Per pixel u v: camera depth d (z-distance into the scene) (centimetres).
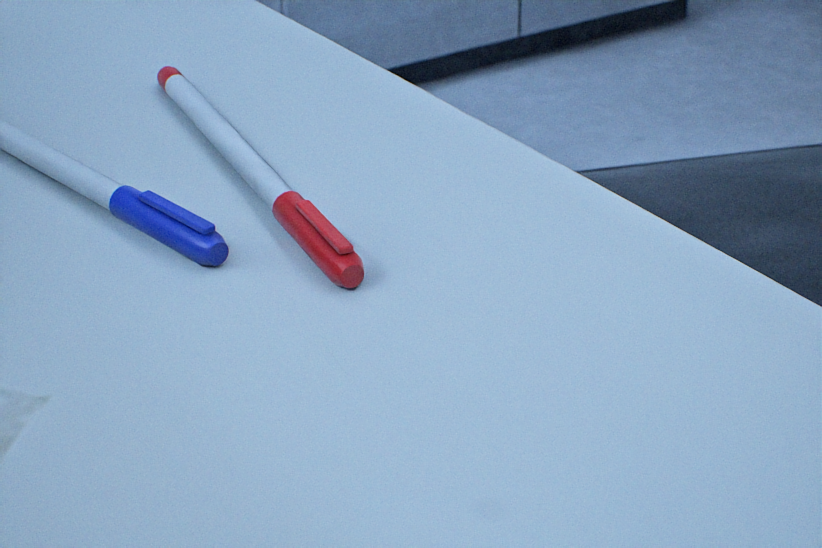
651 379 33.4
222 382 33.7
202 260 38.3
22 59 53.0
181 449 31.4
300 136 46.1
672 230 39.9
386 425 32.0
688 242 39.3
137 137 46.3
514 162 44.0
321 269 37.8
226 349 34.9
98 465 30.9
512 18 252.4
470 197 42.0
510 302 36.6
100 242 40.0
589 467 30.5
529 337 35.1
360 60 52.0
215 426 32.1
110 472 30.7
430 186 42.7
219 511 29.4
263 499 29.8
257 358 34.6
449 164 44.0
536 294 37.0
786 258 95.8
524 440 31.4
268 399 33.0
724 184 106.1
